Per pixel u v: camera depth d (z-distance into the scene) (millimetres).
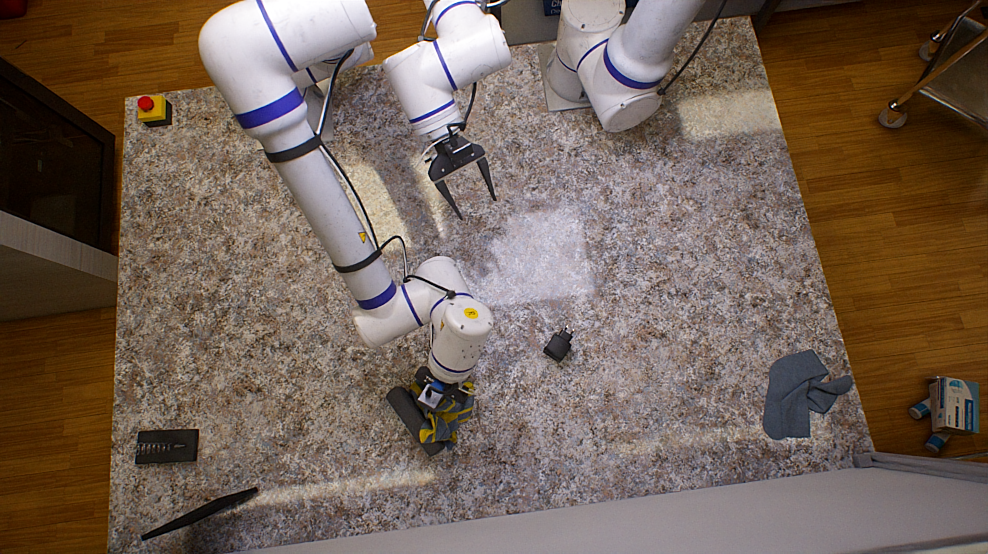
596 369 1426
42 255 1737
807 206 2392
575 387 1416
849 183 2413
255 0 830
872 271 2315
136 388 1446
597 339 1445
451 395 1222
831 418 1380
